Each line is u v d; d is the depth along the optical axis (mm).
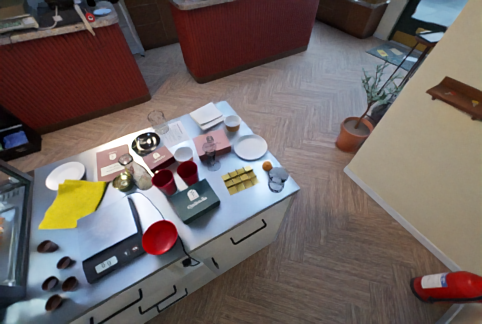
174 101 2670
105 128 2383
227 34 2570
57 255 696
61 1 1742
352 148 2051
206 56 2636
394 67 3069
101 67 2155
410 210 1512
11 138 2045
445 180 1227
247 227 848
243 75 3019
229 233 779
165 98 2714
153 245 695
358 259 1481
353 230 1609
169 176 821
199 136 959
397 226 1621
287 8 2736
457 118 1059
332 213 1698
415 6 3143
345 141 2002
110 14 1972
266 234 1157
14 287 607
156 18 3285
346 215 1685
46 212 790
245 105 2588
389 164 1503
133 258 671
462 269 1369
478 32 881
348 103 2575
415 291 1333
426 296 1267
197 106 2596
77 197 819
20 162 2096
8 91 1932
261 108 2546
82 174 877
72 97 2217
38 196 836
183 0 2203
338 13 3769
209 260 922
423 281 1284
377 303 1322
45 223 759
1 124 1847
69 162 918
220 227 743
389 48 3424
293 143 2181
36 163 2084
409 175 1405
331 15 3901
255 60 3068
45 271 667
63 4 1756
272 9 2639
